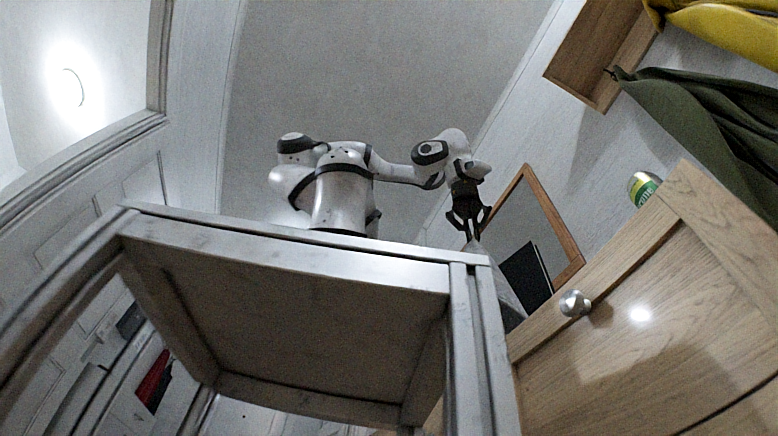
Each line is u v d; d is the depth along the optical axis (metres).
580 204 0.975
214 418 2.813
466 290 0.243
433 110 2.151
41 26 1.739
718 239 0.197
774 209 0.324
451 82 2.023
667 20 0.681
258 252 0.251
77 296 0.197
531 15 1.708
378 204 2.668
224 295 0.335
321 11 1.805
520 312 0.484
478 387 0.175
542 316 0.388
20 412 0.684
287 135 0.833
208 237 0.256
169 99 1.517
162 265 0.257
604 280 0.312
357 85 2.049
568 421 0.280
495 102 2.073
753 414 0.116
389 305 0.254
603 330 0.293
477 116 2.146
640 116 0.810
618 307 0.287
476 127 2.195
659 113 0.613
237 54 1.990
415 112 2.171
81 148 1.072
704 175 0.226
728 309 0.173
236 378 0.463
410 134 2.273
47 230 0.867
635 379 0.231
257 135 2.368
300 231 0.278
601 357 0.280
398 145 2.334
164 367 2.390
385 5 1.764
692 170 0.241
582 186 0.995
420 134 2.267
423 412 0.397
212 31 1.627
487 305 0.232
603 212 0.858
